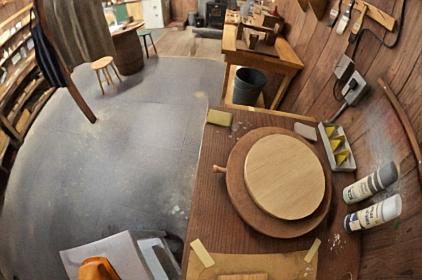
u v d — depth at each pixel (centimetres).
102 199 110.4
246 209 33.2
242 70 138.5
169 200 116.2
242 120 53.9
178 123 161.0
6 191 79.0
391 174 20.0
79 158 129.8
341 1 34.8
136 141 145.9
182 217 109.2
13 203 76.5
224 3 283.9
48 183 108.3
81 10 54.0
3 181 84.1
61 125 152.6
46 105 174.8
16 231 56.9
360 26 29.3
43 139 138.0
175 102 178.9
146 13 302.2
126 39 165.1
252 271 27.7
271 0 146.2
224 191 39.5
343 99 52.9
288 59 89.9
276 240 32.0
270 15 102.0
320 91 71.2
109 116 163.2
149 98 181.8
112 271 33.6
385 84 26.2
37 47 61.6
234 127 51.8
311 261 27.5
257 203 33.1
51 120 156.8
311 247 29.9
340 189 39.4
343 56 46.4
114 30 152.7
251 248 31.1
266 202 32.4
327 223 33.4
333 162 43.0
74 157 129.7
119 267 35.6
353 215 30.3
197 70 220.9
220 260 29.4
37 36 52.5
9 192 81.3
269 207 31.7
